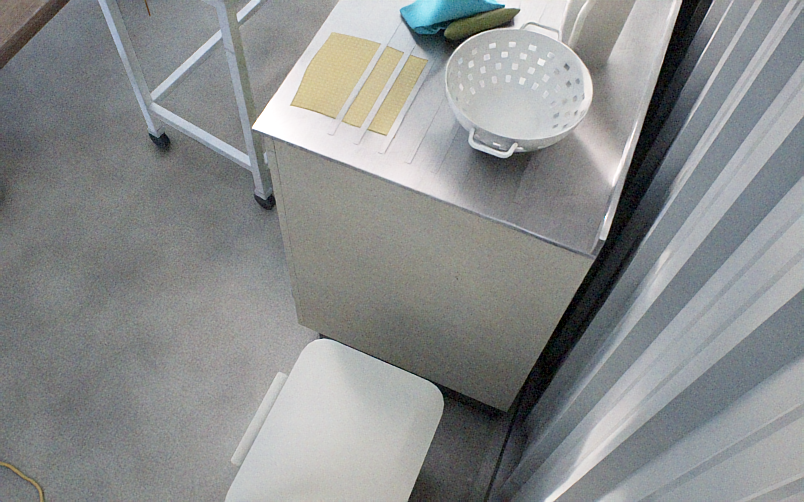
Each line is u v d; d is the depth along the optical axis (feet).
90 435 6.044
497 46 3.998
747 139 2.646
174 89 8.026
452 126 4.050
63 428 6.067
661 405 2.097
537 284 4.108
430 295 4.774
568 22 4.105
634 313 3.526
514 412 6.282
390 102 4.124
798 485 1.306
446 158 3.933
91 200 7.241
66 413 6.132
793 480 1.324
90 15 8.578
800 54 2.325
